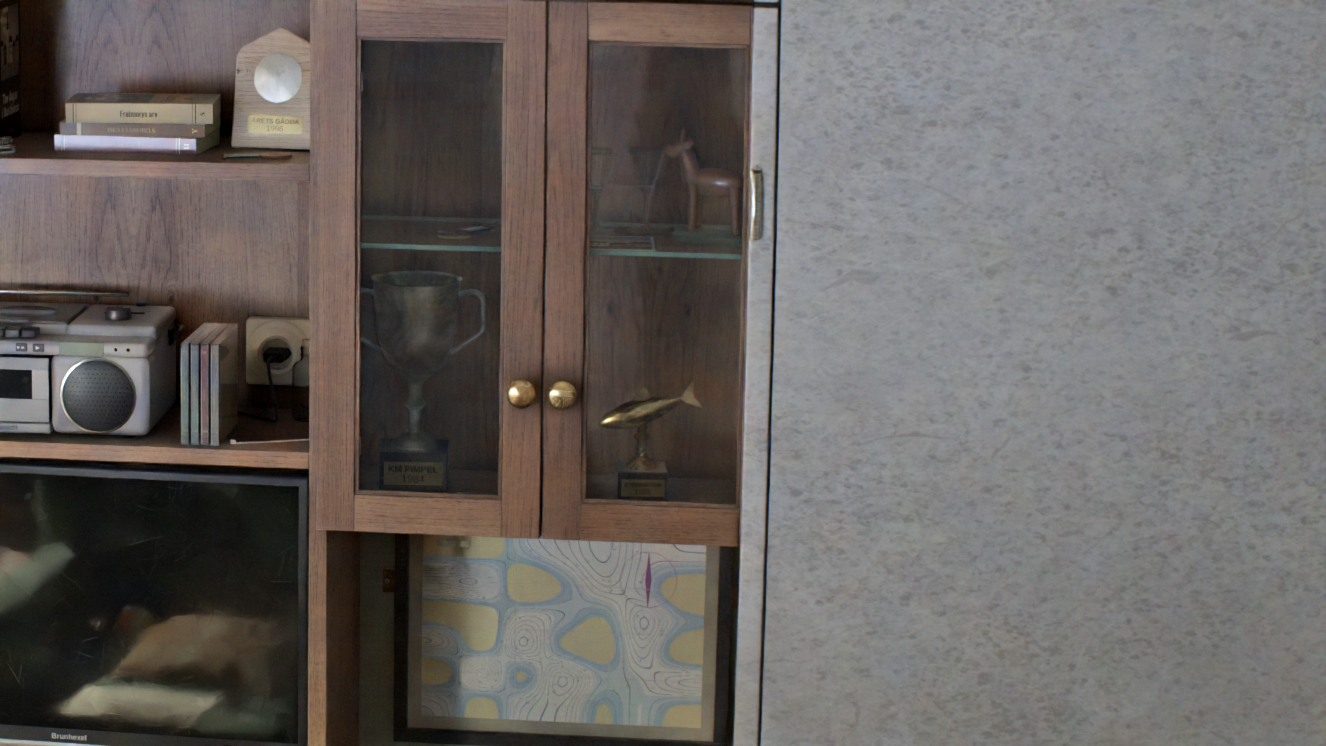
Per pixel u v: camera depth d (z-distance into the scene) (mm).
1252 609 2568
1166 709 2594
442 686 4432
